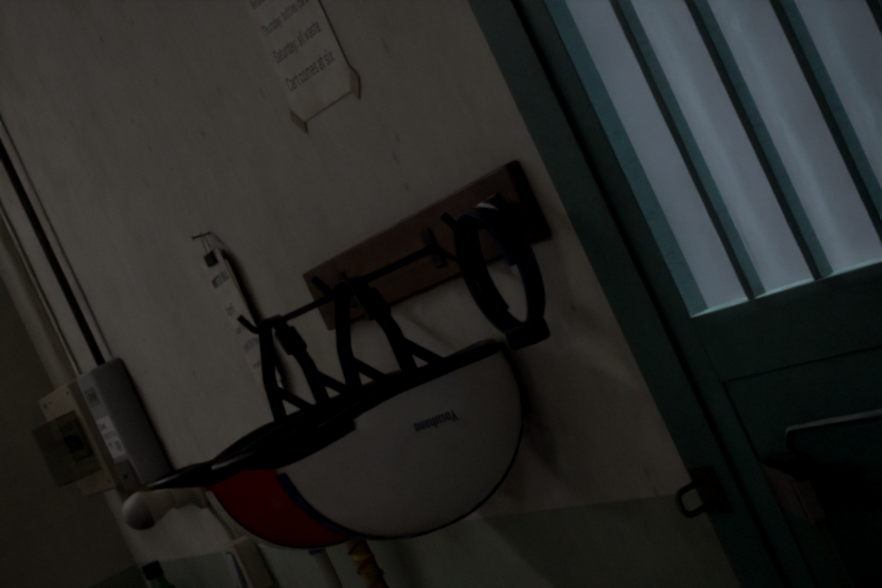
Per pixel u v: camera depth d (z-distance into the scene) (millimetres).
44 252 3660
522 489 2309
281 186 2576
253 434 2499
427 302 2324
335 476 2071
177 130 2838
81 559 4160
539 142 1926
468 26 1962
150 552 4042
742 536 1899
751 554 1898
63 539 4154
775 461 1790
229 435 3230
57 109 3316
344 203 2418
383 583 2765
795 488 1669
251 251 2777
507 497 2356
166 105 2835
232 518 2378
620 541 2141
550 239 1996
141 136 2990
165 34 2718
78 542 4163
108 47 2952
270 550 3297
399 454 2061
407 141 2192
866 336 1602
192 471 2306
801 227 1627
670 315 1857
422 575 2717
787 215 1632
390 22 2107
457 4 1963
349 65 2241
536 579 2382
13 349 4173
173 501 3478
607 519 2147
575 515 2213
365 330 2529
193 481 2338
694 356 1850
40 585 4128
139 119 2965
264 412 3023
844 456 1706
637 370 1952
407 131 2181
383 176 2286
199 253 2980
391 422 2057
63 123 3320
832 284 1613
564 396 2114
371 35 2160
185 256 3044
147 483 3602
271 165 2576
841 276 1598
